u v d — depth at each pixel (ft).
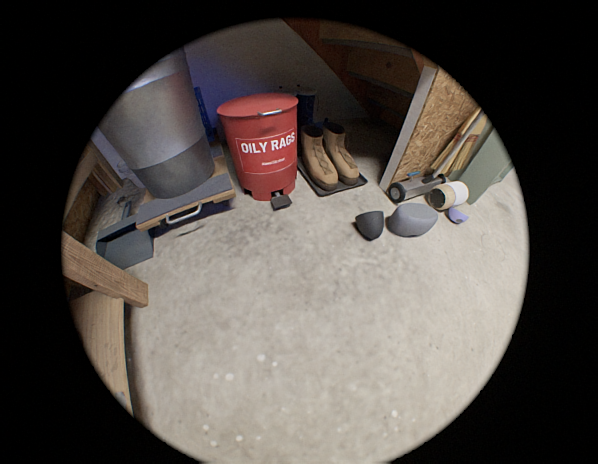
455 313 1.667
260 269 2.008
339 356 1.529
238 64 2.510
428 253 2.090
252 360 1.516
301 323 1.700
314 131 2.620
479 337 1.491
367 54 2.442
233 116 1.531
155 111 1.182
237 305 1.793
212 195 2.019
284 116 1.656
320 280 1.934
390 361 1.475
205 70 2.378
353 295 1.838
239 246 2.171
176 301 1.799
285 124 1.739
